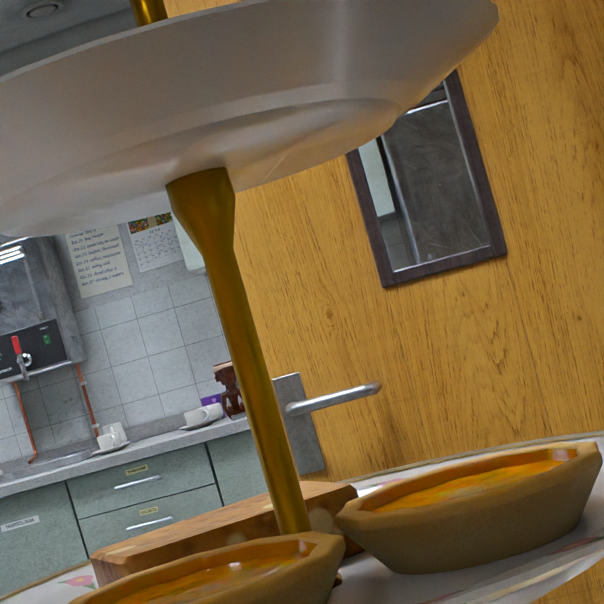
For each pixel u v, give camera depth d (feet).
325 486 1.130
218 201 0.942
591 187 5.662
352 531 0.961
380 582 0.952
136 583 0.955
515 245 5.749
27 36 14.667
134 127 0.774
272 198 5.858
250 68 0.752
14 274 14.680
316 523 1.081
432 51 0.847
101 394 15.490
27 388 15.599
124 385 15.436
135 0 0.936
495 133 5.681
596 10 5.531
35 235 1.026
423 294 5.838
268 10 0.711
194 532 1.062
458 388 5.884
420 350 5.880
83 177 0.824
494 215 5.724
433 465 1.276
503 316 5.806
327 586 0.845
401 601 0.869
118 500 13.672
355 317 5.895
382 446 5.972
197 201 0.939
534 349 5.811
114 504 13.685
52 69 0.712
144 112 0.762
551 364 5.811
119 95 0.743
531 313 5.787
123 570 1.025
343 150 1.033
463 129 5.681
